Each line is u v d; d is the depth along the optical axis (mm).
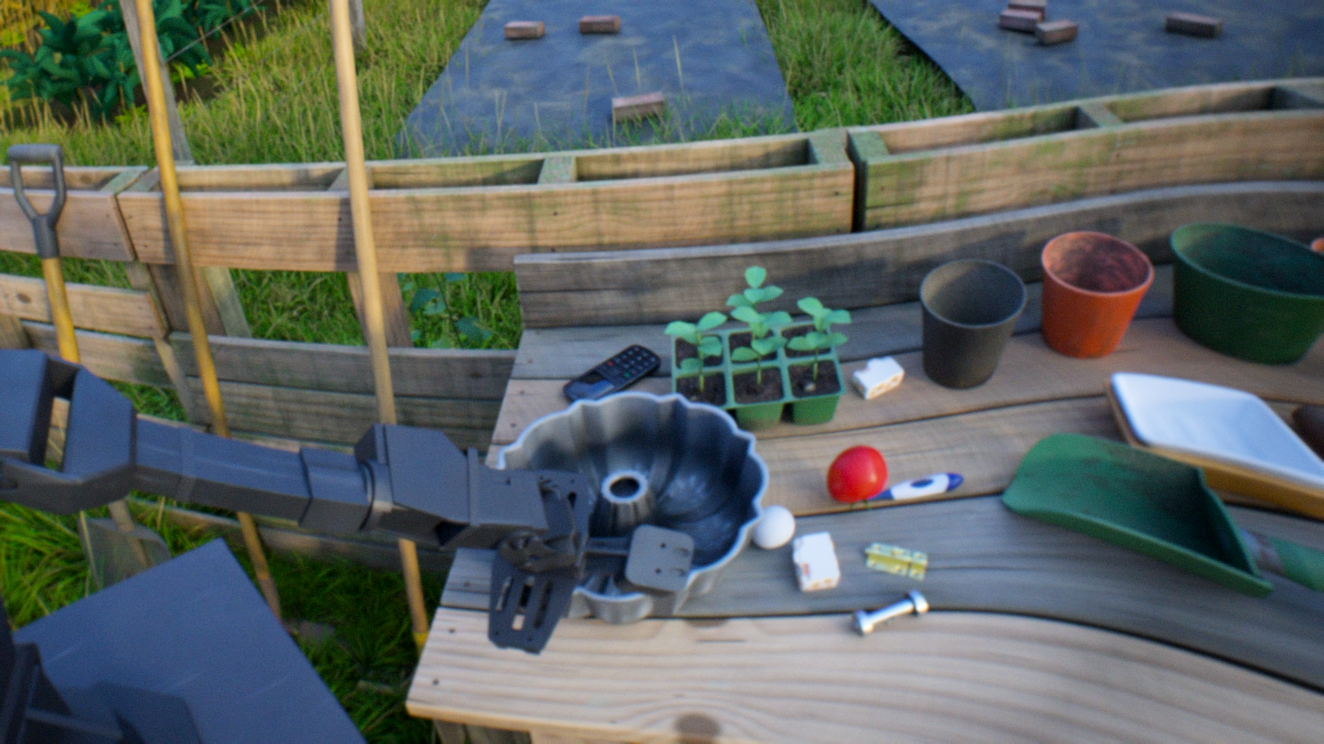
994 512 583
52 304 1297
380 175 1260
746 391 801
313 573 1479
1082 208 824
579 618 605
